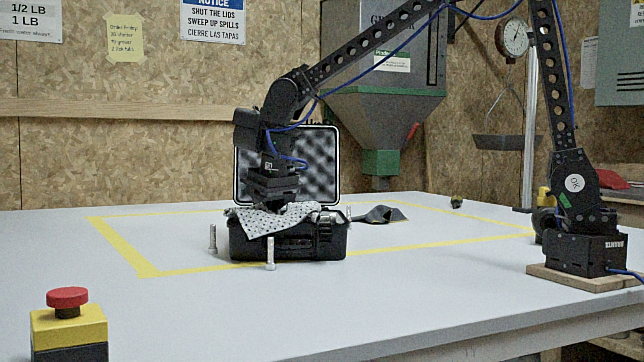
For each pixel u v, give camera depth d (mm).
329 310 816
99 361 598
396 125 2803
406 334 729
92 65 2406
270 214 1093
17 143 2297
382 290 920
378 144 2808
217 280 962
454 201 1846
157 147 2566
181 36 2568
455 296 894
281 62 2819
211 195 2707
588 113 3264
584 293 922
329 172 1300
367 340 705
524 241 1338
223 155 2718
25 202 2330
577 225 975
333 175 1302
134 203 2539
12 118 2281
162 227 1439
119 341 688
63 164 2386
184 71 2594
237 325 749
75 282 936
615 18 2817
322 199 1293
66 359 583
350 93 2670
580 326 904
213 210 1732
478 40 3423
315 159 1307
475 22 3399
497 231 1461
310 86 1061
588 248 944
